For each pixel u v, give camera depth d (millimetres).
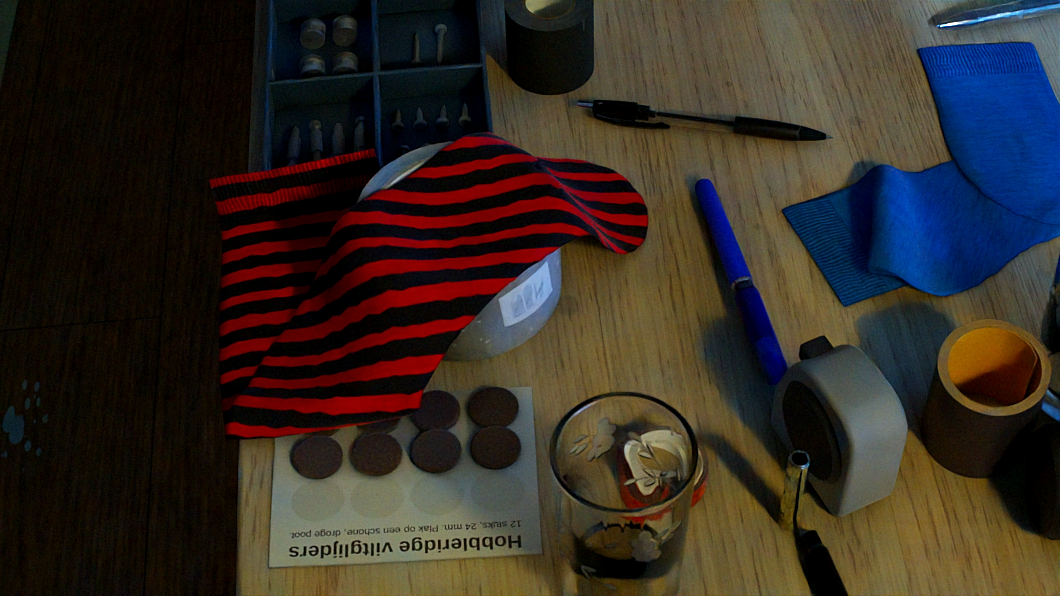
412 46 971
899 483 769
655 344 828
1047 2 972
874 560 743
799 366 737
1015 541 746
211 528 1642
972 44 964
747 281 832
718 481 774
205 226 1905
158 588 1598
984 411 732
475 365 823
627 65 960
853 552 747
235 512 1653
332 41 977
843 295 841
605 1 998
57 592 1597
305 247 875
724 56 963
